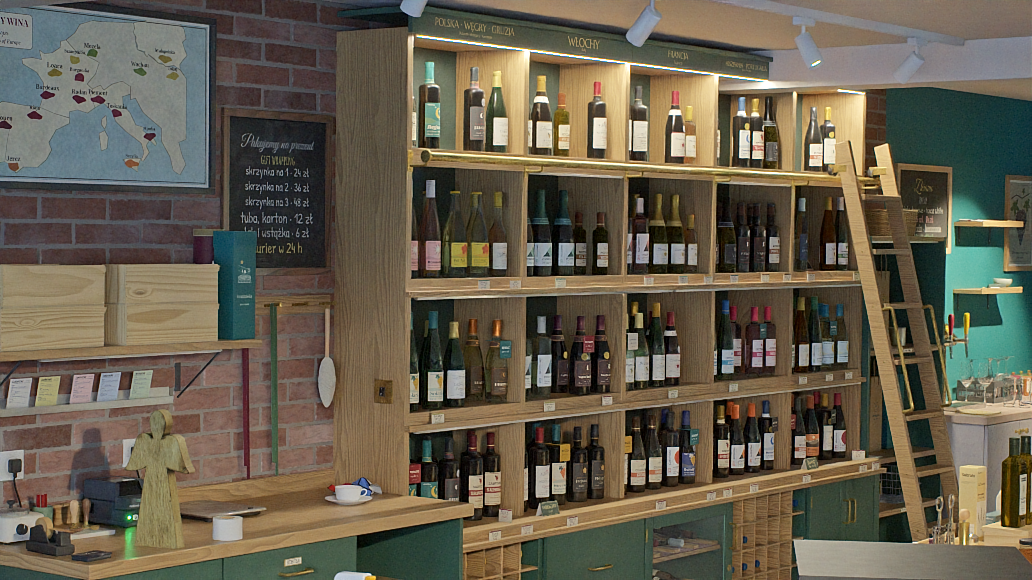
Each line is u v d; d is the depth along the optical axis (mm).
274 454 6509
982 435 9726
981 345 10929
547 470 7325
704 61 7988
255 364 6522
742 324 8768
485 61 7199
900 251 8810
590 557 7305
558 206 7405
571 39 7273
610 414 7662
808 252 9279
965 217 10724
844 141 8680
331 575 5952
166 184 6180
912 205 10209
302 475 6695
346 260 6776
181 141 6224
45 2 5473
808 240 9278
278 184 6574
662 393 7854
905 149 10148
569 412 7320
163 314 5881
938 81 7917
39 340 5537
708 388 8121
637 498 7646
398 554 6622
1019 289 10898
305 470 6724
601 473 7610
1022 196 11280
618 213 7622
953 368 10661
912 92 10191
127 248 6080
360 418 6749
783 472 8533
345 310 6783
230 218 6406
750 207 8649
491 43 6909
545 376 7303
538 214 7294
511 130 7131
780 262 8644
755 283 8336
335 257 6807
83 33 5906
